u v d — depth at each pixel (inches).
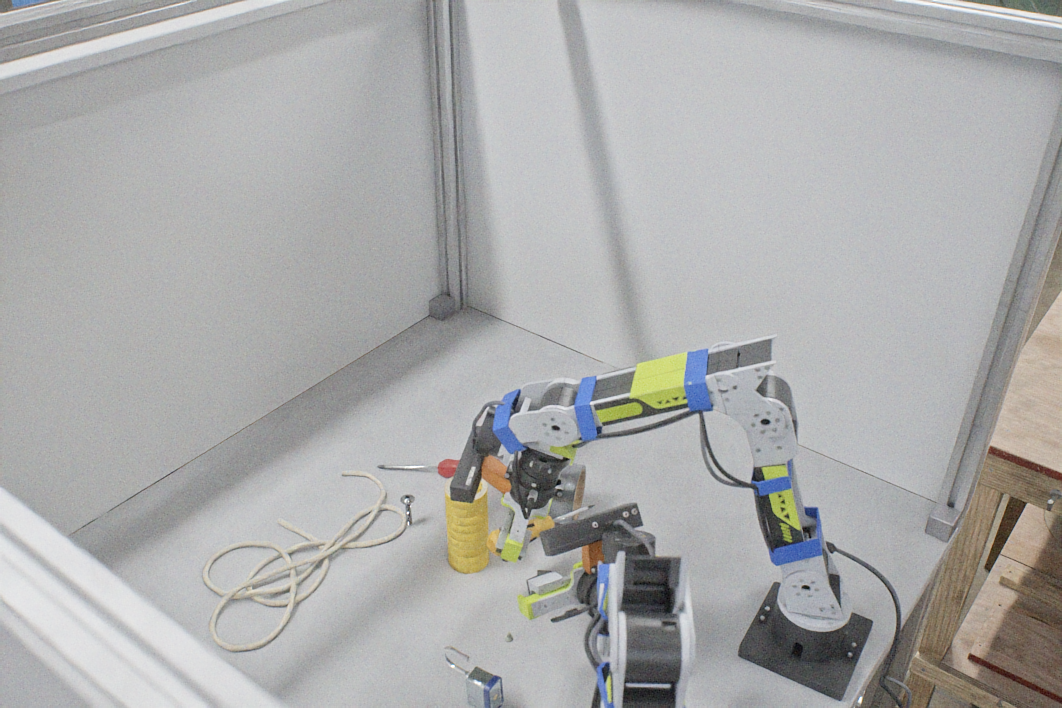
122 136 54.11
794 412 47.22
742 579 57.70
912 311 58.34
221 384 66.02
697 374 45.21
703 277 66.53
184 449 65.42
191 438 65.57
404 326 79.28
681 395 45.31
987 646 73.31
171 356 61.93
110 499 62.02
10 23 45.96
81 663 16.29
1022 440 62.78
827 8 52.04
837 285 60.62
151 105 54.85
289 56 61.13
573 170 69.32
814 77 55.73
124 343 58.84
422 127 72.87
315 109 64.23
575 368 75.16
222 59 57.43
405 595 56.61
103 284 56.35
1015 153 50.98
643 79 62.61
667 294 69.06
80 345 56.54
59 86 50.39
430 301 80.37
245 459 66.35
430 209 76.82
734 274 64.89
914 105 53.03
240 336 65.88
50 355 55.25
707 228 64.60
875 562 58.83
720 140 61.16
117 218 55.60
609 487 64.18
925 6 49.02
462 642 53.88
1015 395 66.70
